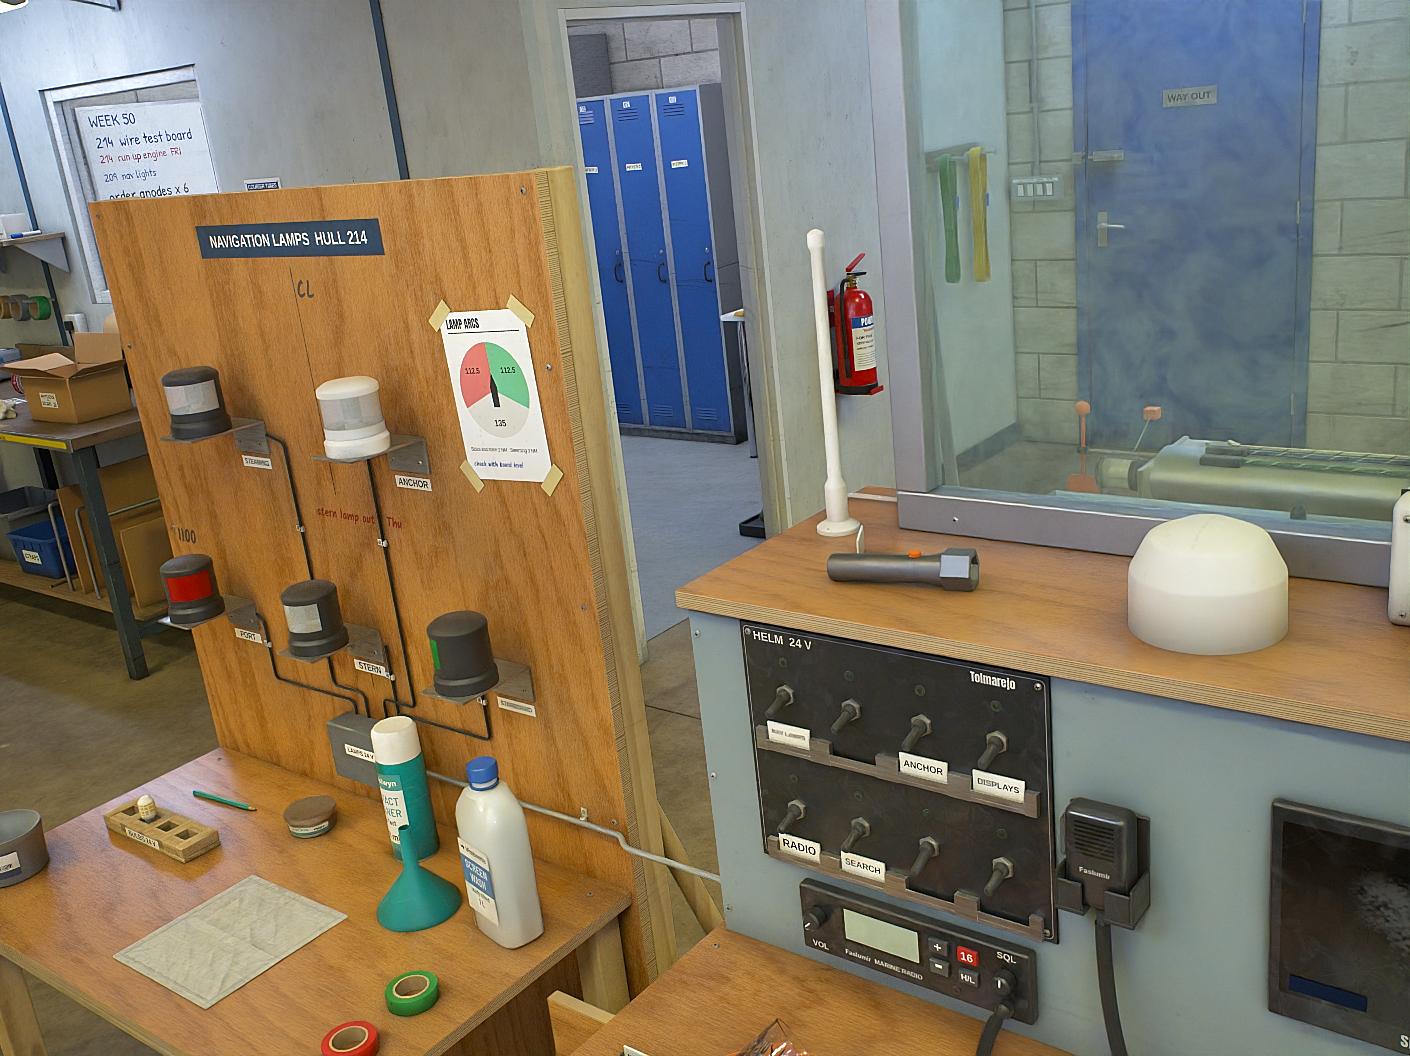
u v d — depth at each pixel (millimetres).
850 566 1304
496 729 1853
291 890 1876
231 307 1925
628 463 6982
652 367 7280
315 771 2184
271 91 4536
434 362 1695
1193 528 1097
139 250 2024
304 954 1727
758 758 1361
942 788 1222
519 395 1618
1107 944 1148
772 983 1380
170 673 4884
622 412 7513
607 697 1692
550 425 1603
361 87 4264
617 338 7369
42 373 4725
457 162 4108
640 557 5541
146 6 4808
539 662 1752
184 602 2058
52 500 5779
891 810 1275
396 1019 1582
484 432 1677
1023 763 1167
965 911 1250
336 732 2022
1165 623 1092
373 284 1720
